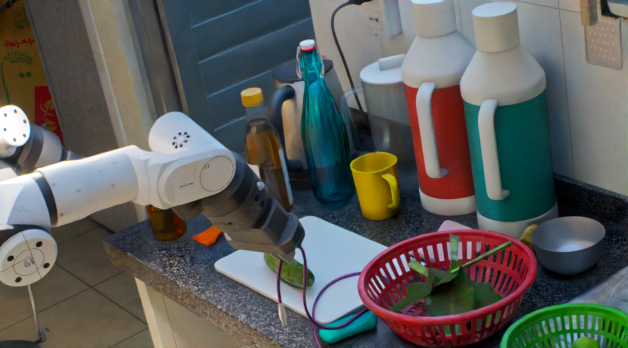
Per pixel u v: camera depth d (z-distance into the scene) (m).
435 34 2.116
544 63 2.117
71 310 3.981
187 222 2.408
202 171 1.541
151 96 3.537
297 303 2.044
